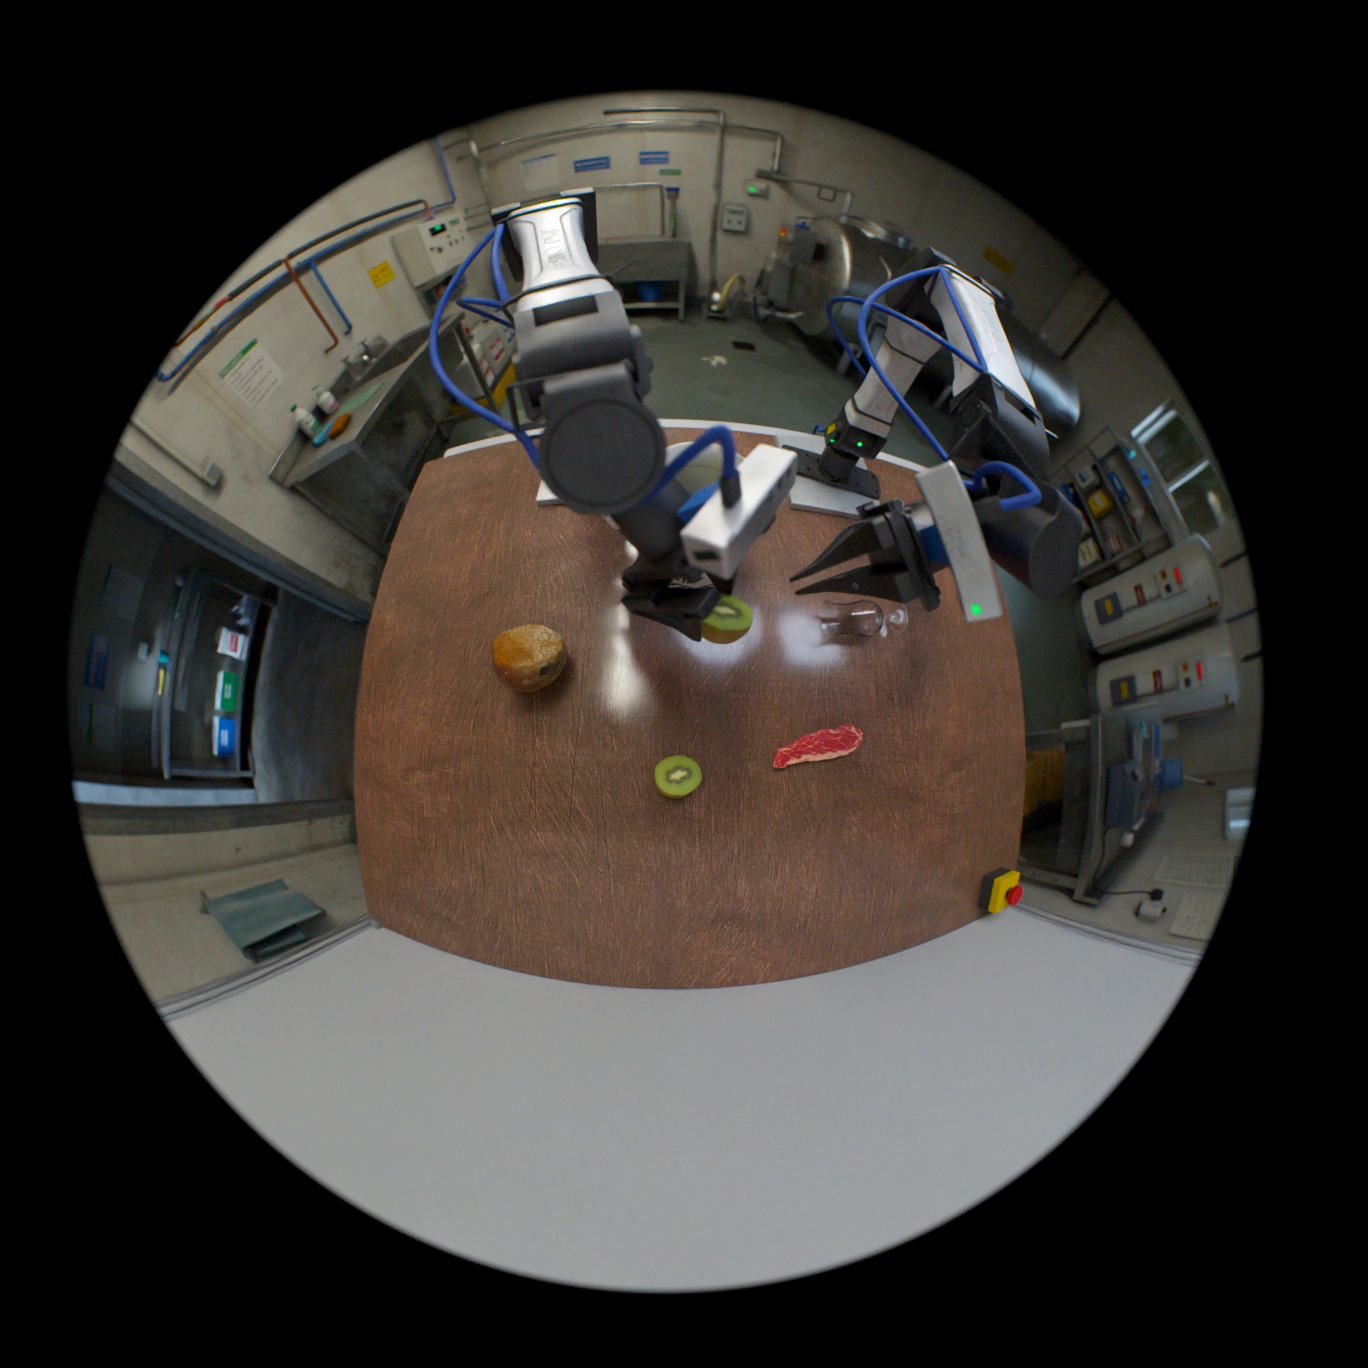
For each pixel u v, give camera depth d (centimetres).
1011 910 35.5
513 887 41.5
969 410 12.4
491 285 126.5
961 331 9.8
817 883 41.5
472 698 45.8
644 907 41.2
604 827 43.0
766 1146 10.1
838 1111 12.3
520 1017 28.7
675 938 40.4
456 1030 22.6
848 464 44.3
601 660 46.6
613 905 41.2
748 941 40.2
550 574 48.7
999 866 40.2
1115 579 93.8
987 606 13.3
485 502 51.4
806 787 43.7
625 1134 12.6
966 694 45.6
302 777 129.9
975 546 12.3
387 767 44.0
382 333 69.9
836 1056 20.6
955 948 33.3
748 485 15.6
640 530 21.1
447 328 75.2
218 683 103.3
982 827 41.8
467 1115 10.6
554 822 43.1
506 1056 21.0
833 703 45.5
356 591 123.9
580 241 9.0
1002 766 43.4
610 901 41.3
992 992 19.3
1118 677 99.9
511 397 13.9
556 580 48.5
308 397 52.5
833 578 26.6
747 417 164.4
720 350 180.3
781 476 15.7
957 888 40.1
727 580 30.9
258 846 58.1
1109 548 99.2
